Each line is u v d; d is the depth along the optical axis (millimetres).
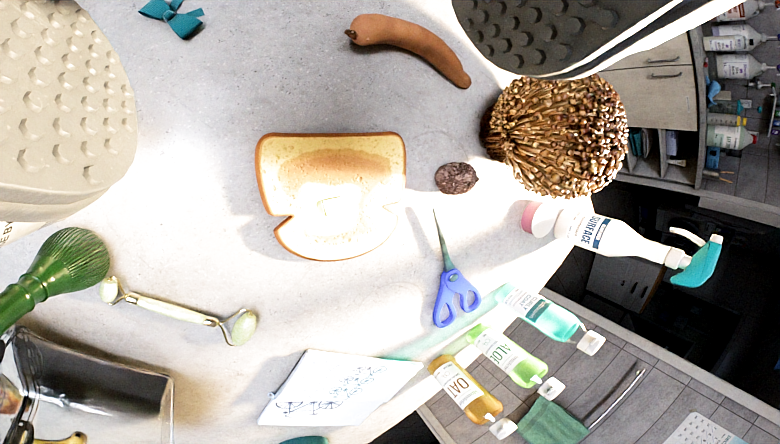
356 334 276
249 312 212
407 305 291
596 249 311
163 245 162
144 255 156
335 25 155
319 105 177
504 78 236
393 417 400
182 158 149
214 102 145
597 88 139
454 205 267
